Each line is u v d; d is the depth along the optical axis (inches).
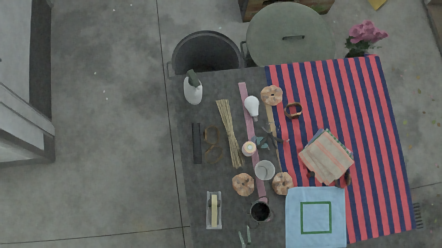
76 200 95.07
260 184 63.21
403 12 113.75
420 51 110.72
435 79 108.74
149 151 99.14
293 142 65.17
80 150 98.20
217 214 60.87
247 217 59.84
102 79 103.12
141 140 99.71
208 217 60.28
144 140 99.75
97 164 97.59
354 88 68.17
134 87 103.04
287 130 65.49
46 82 97.54
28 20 87.22
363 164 64.87
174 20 108.41
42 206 94.14
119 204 95.49
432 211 98.95
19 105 76.55
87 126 99.82
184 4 109.83
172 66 87.23
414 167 101.74
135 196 96.20
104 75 103.42
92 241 92.85
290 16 84.69
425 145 103.48
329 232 61.76
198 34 89.52
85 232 93.28
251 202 59.95
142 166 98.12
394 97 106.44
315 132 65.79
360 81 68.58
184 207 96.21
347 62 69.26
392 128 66.71
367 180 64.23
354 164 64.79
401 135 103.79
